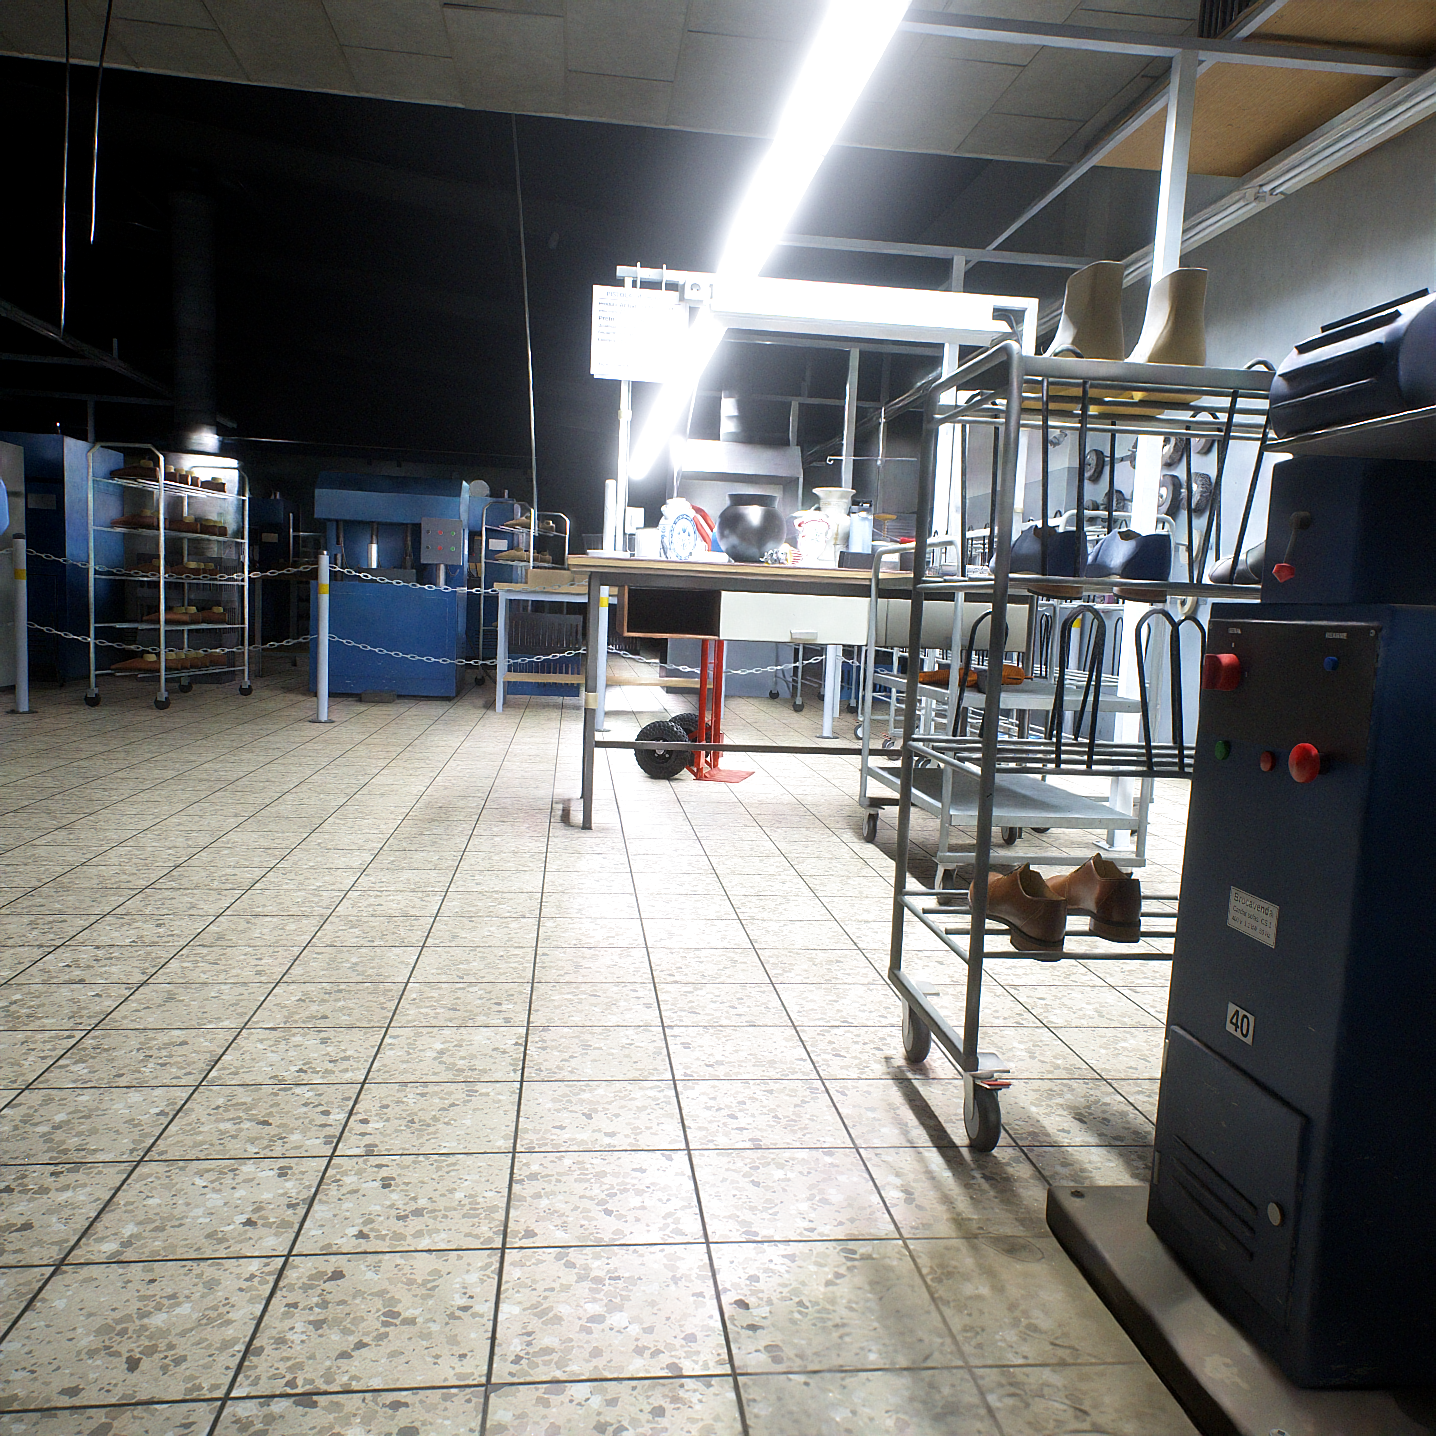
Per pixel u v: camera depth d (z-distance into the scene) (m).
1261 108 4.478
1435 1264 1.188
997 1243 1.517
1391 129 4.339
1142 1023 2.370
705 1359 1.262
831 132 4.523
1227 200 5.111
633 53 6.335
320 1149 1.689
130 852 3.447
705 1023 2.250
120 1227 1.473
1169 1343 1.259
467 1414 1.165
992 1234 1.539
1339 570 1.363
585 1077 1.974
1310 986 1.198
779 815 4.512
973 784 3.747
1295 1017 1.219
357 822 4.020
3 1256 1.405
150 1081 1.895
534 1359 1.250
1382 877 1.139
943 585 1.925
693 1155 1.716
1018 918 1.855
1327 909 1.179
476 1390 1.199
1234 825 1.345
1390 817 1.134
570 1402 1.187
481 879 3.298
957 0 5.654
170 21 6.284
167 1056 1.995
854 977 2.572
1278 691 1.276
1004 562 1.670
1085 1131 1.860
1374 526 1.337
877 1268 1.448
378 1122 1.779
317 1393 1.187
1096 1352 1.307
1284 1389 1.187
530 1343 1.276
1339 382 1.370
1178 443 6.265
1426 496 1.340
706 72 6.513
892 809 4.766
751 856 3.755
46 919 2.752
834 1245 1.494
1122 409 1.922
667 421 11.968
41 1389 1.183
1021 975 2.645
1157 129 4.691
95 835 3.652
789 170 4.960
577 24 6.052
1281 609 1.282
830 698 7.246
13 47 6.698
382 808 4.294
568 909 3.022
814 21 5.904
